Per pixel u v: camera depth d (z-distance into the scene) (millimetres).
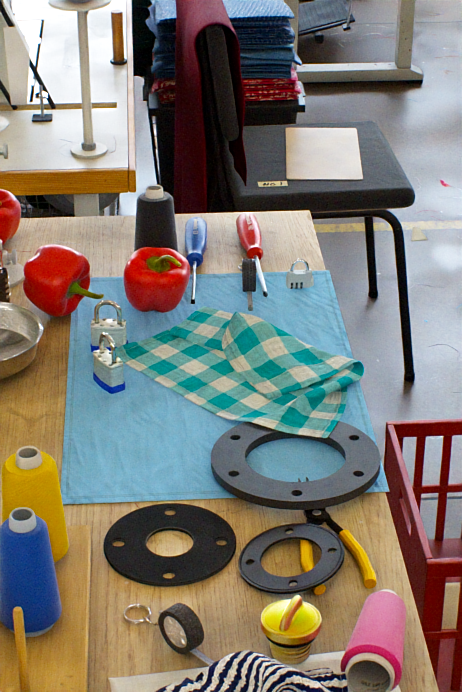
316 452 1554
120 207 4030
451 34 5343
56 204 2732
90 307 1835
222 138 3257
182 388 1664
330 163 3121
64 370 1703
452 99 4760
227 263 1943
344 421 1606
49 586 1257
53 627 1286
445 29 5394
